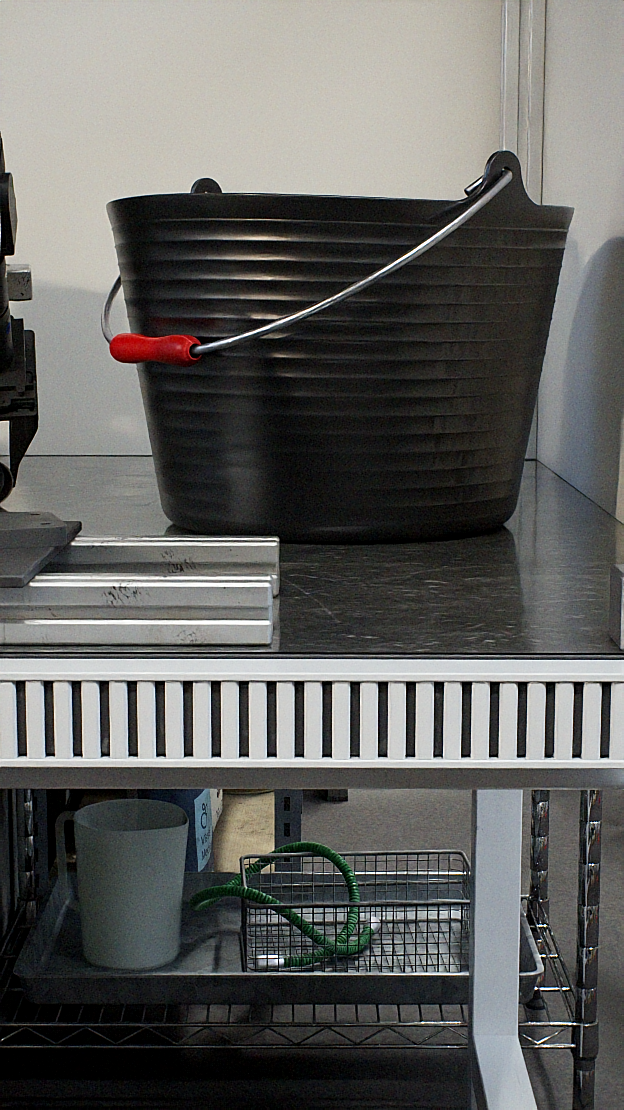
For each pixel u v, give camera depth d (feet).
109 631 2.677
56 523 2.957
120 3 5.679
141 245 3.805
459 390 3.727
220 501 3.831
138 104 5.726
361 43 5.694
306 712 2.554
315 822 10.879
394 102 5.722
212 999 6.745
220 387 3.740
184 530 4.015
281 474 3.737
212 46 5.698
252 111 5.728
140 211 3.765
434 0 5.673
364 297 3.599
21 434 4.399
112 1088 7.219
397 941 7.404
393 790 11.588
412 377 3.670
